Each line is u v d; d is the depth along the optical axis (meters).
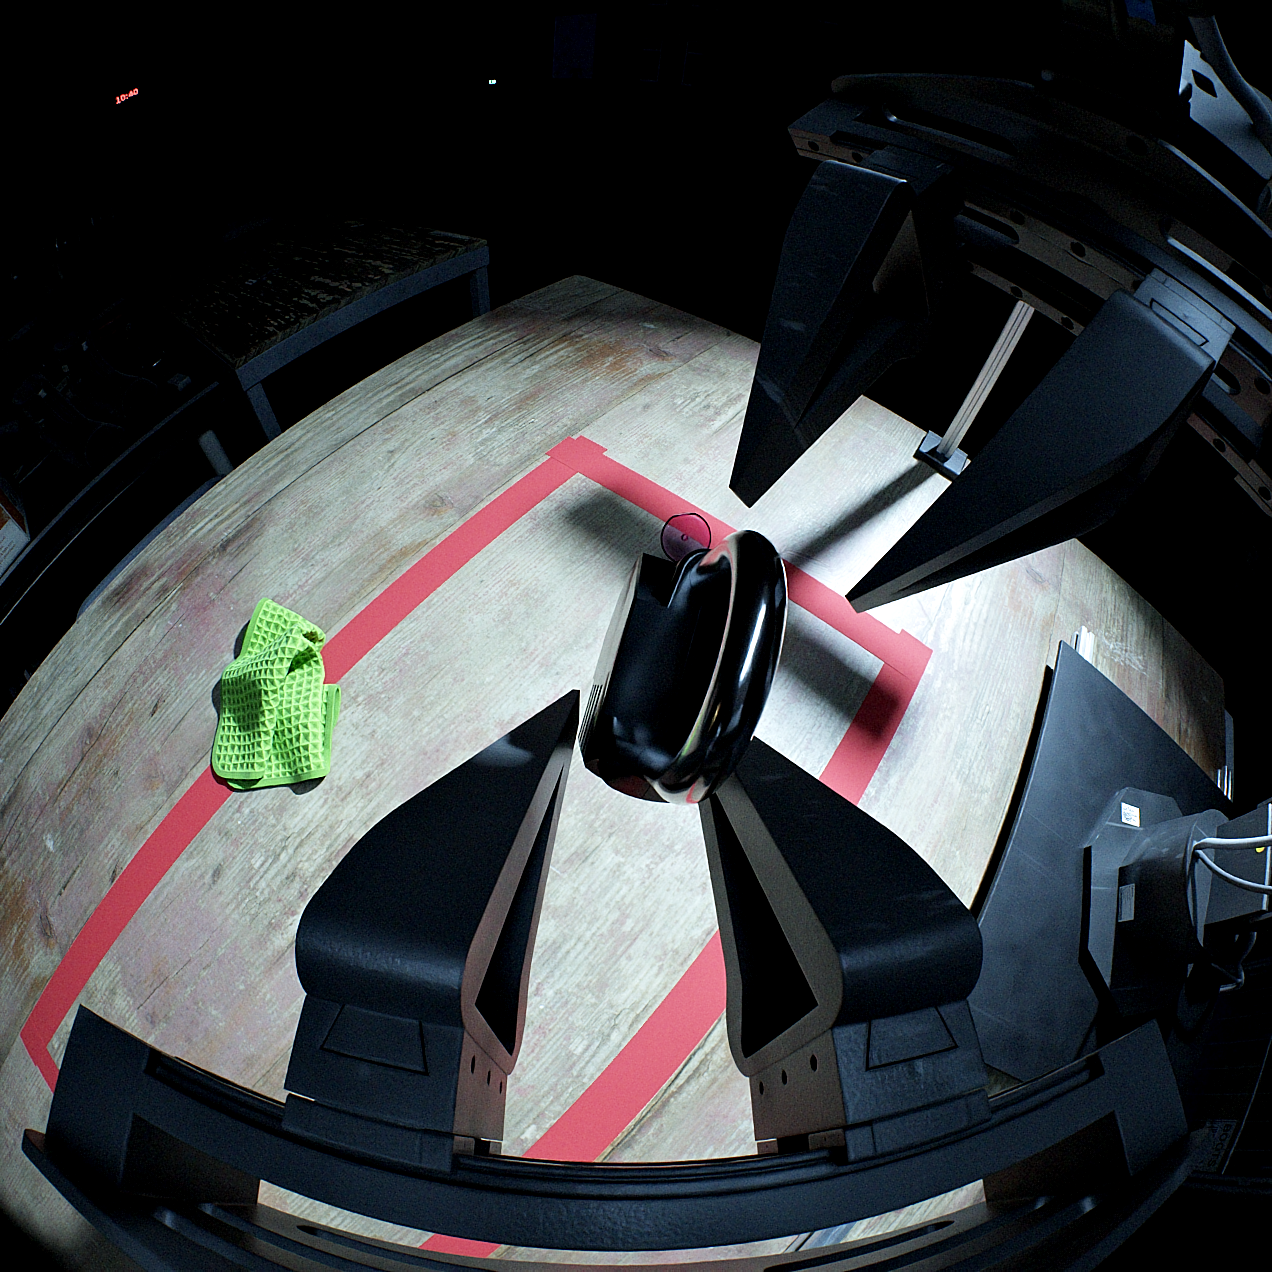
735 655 0.054
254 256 1.032
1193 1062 0.205
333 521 0.445
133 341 0.825
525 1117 0.238
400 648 0.388
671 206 3.475
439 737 0.358
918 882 0.058
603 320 0.656
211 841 0.293
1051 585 0.494
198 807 0.303
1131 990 0.249
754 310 2.470
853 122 0.086
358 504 0.457
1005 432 0.068
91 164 1.485
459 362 0.583
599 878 0.322
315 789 0.327
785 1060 0.058
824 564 0.467
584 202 3.372
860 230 0.077
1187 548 2.063
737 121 2.546
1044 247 0.087
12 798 0.256
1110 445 0.056
